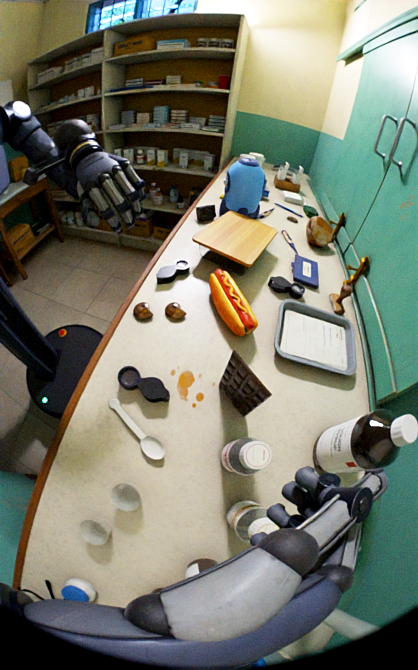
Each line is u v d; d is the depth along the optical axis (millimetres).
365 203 507
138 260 1867
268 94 1015
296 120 1103
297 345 399
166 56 824
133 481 224
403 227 333
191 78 1011
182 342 389
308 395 339
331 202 788
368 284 451
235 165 585
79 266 1748
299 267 552
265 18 558
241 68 857
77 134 262
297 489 97
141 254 1925
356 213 562
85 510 174
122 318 409
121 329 391
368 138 466
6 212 1141
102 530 158
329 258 630
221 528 188
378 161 424
